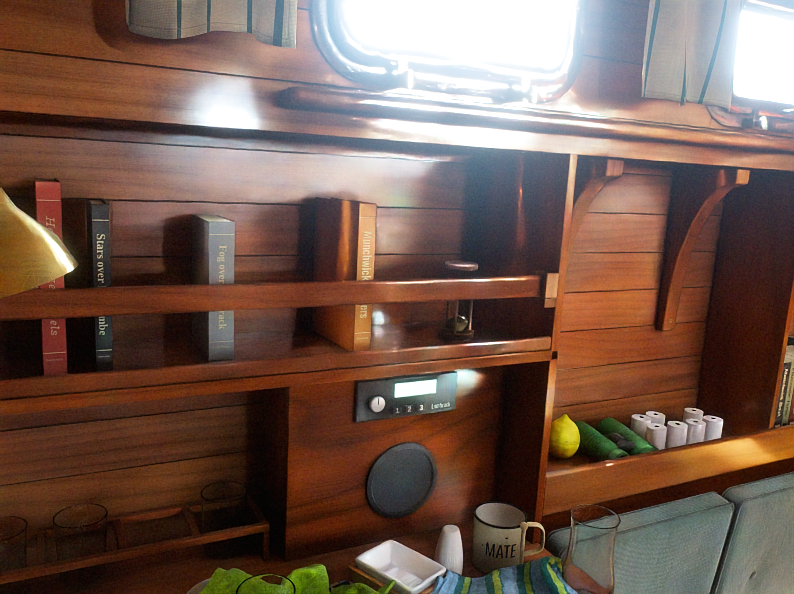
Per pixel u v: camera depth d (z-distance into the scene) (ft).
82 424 3.424
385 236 3.999
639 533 4.179
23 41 2.554
